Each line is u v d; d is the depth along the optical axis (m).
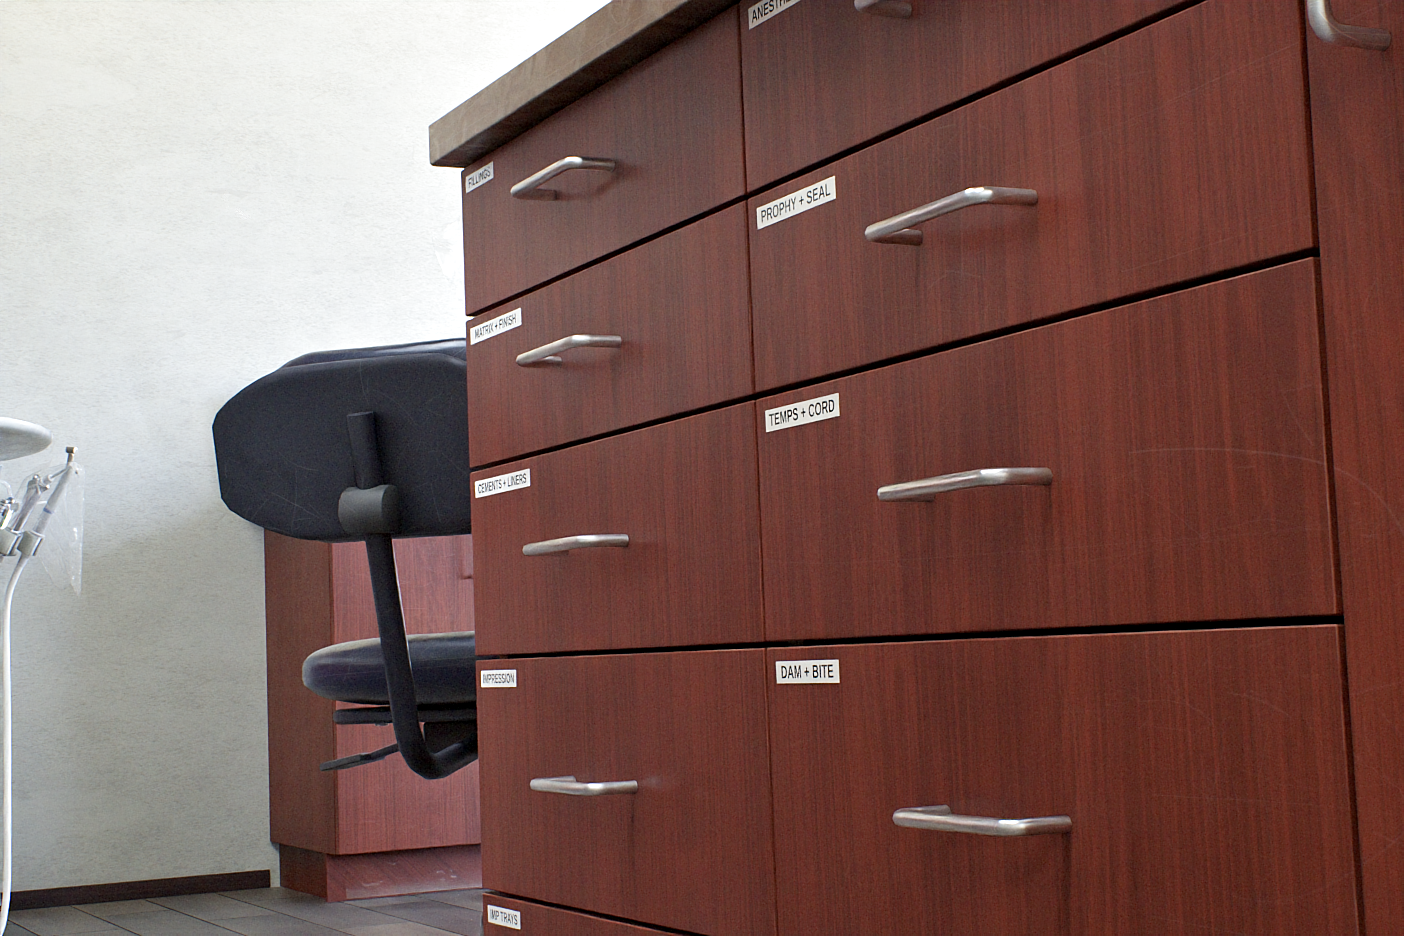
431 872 4.541
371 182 5.067
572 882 1.448
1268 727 0.849
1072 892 0.961
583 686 1.434
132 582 4.727
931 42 1.065
